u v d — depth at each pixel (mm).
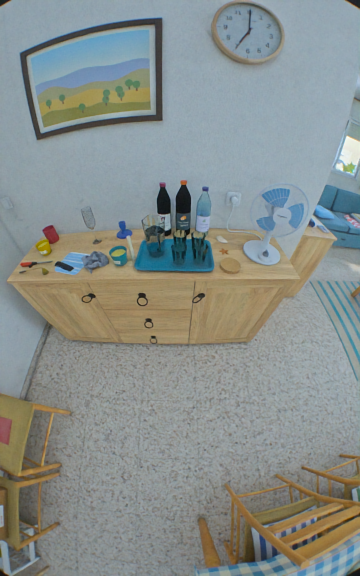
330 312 1622
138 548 469
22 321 1183
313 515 277
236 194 894
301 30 227
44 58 319
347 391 1082
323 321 1559
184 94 538
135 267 803
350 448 777
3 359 947
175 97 548
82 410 1083
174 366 1334
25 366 1156
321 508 300
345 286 1873
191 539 527
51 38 254
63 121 572
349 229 2168
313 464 774
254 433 988
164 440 983
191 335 1266
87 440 947
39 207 911
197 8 228
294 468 785
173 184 869
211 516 636
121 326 1164
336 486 615
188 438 991
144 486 775
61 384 1195
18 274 821
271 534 251
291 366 1291
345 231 2197
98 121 593
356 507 206
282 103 523
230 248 935
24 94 426
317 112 516
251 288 872
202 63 430
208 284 837
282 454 866
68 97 492
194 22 283
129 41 340
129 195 910
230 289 876
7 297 1039
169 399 1169
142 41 346
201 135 678
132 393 1191
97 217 1004
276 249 913
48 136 603
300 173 773
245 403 1132
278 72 417
